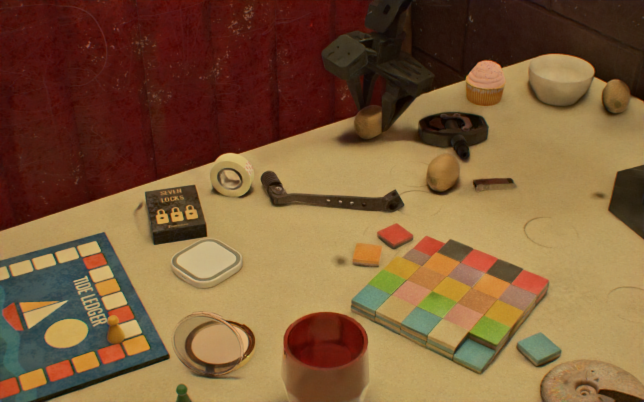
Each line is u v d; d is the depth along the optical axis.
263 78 1.733
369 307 0.963
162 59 1.587
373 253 1.056
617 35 1.418
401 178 1.209
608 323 0.971
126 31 1.524
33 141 1.522
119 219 1.128
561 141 1.291
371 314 0.966
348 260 1.060
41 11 1.423
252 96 1.737
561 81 1.426
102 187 1.649
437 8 1.779
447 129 1.274
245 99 1.732
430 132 1.268
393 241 1.076
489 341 0.922
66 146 1.565
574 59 1.410
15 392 0.874
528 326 0.966
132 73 1.569
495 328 0.937
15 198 1.568
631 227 1.112
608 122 1.338
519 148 1.275
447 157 1.163
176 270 1.031
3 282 1.013
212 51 1.653
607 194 1.178
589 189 1.188
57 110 1.521
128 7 1.507
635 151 1.269
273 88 1.767
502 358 0.926
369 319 0.972
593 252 1.075
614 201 1.148
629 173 1.203
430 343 0.930
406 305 0.966
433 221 1.127
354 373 0.907
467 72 1.762
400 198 1.135
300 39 1.736
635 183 1.183
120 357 0.915
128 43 1.537
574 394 0.858
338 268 1.048
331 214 1.139
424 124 1.283
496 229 1.113
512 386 0.893
